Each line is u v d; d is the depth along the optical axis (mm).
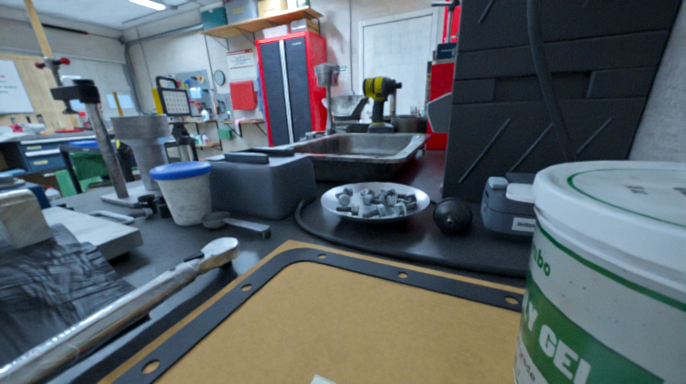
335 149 821
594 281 78
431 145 855
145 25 5017
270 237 304
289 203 356
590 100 294
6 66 2383
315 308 188
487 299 187
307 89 3500
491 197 280
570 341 89
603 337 78
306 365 146
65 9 4223
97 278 213
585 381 86
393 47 3307
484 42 317
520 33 301
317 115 3646
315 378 139
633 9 259
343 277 221
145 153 454
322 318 179
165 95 987
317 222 339
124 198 438
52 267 201
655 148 259
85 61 4890
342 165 481
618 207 77
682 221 67
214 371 145
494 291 195
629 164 122
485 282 208
